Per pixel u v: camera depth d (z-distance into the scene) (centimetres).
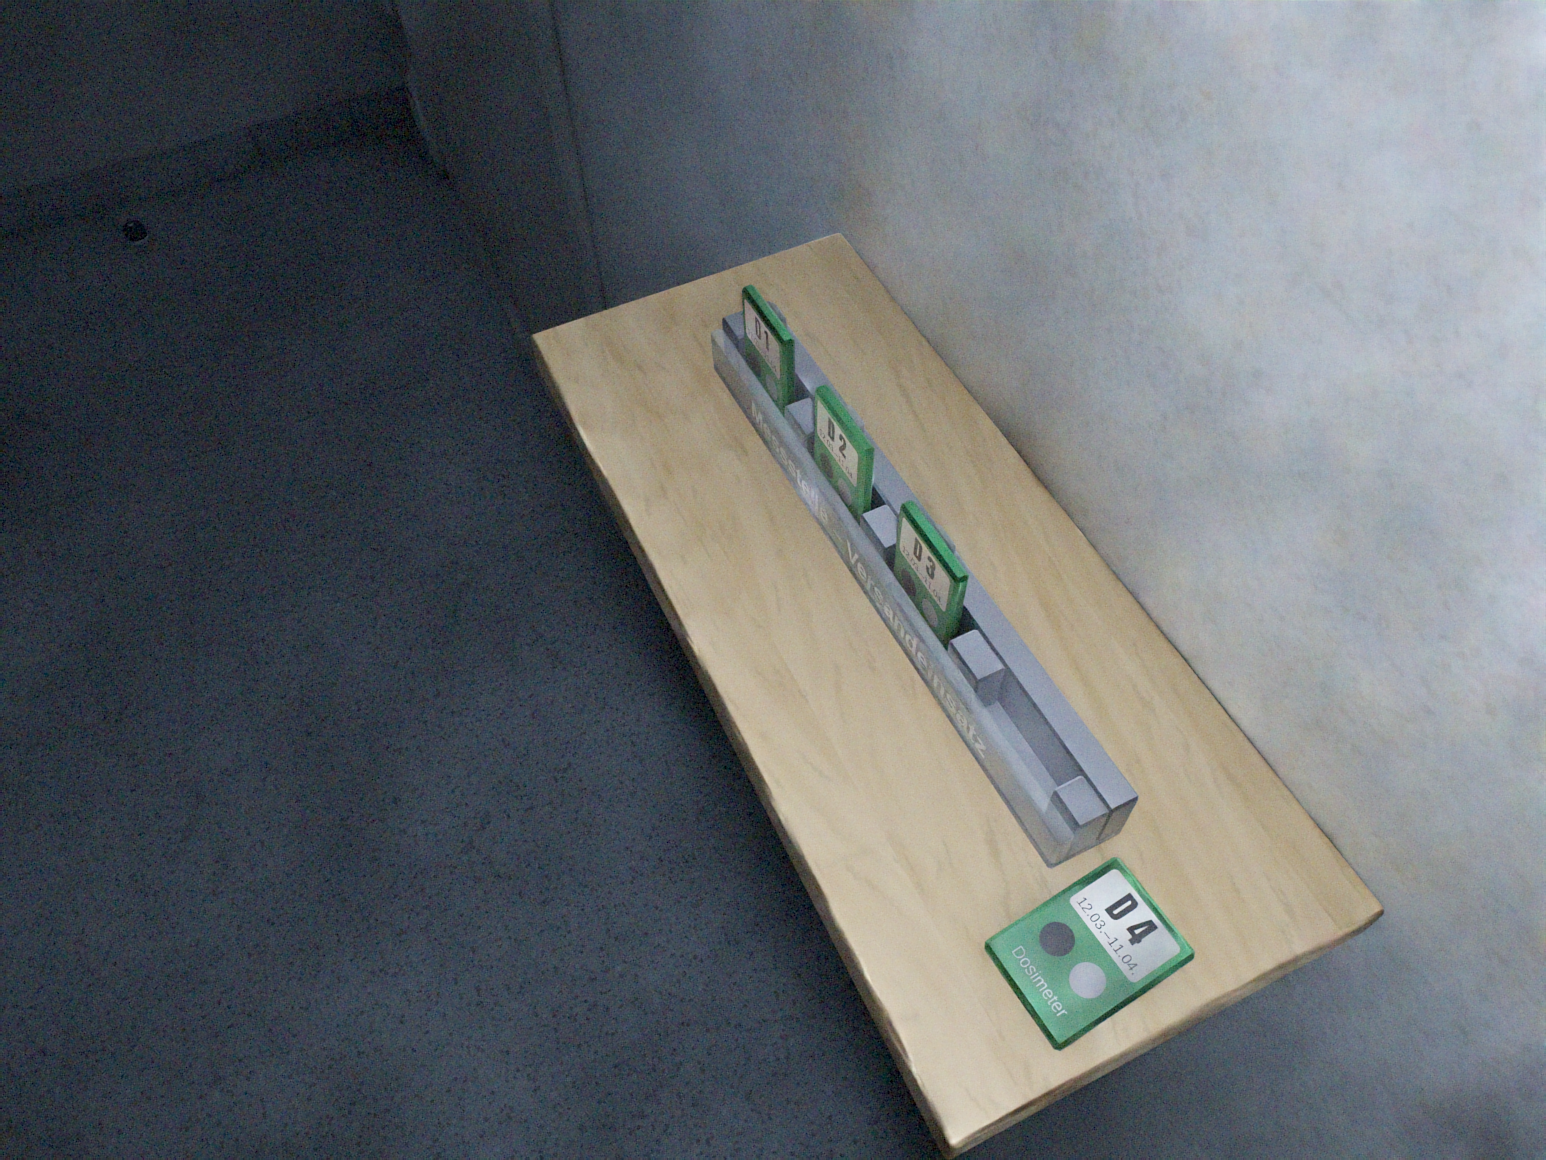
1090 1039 37.2
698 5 67.2
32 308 205.9
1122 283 40.1
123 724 157.3
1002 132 43.4
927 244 52.2
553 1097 128.9
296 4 209.8
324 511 177.7
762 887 142.1
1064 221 41.8
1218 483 39.3
